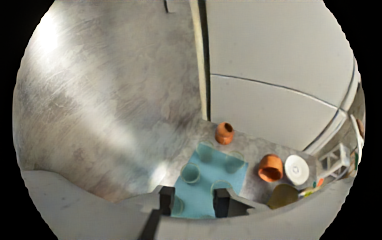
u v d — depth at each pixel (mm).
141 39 160
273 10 162
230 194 63
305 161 294
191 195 312
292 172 273
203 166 378
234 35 270
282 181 279
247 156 377
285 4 129
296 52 198
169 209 60
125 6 109
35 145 55
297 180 243
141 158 248
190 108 400
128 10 117
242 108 440
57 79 75
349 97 113
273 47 231
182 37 245
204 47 374
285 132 384
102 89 135
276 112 357
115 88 152
